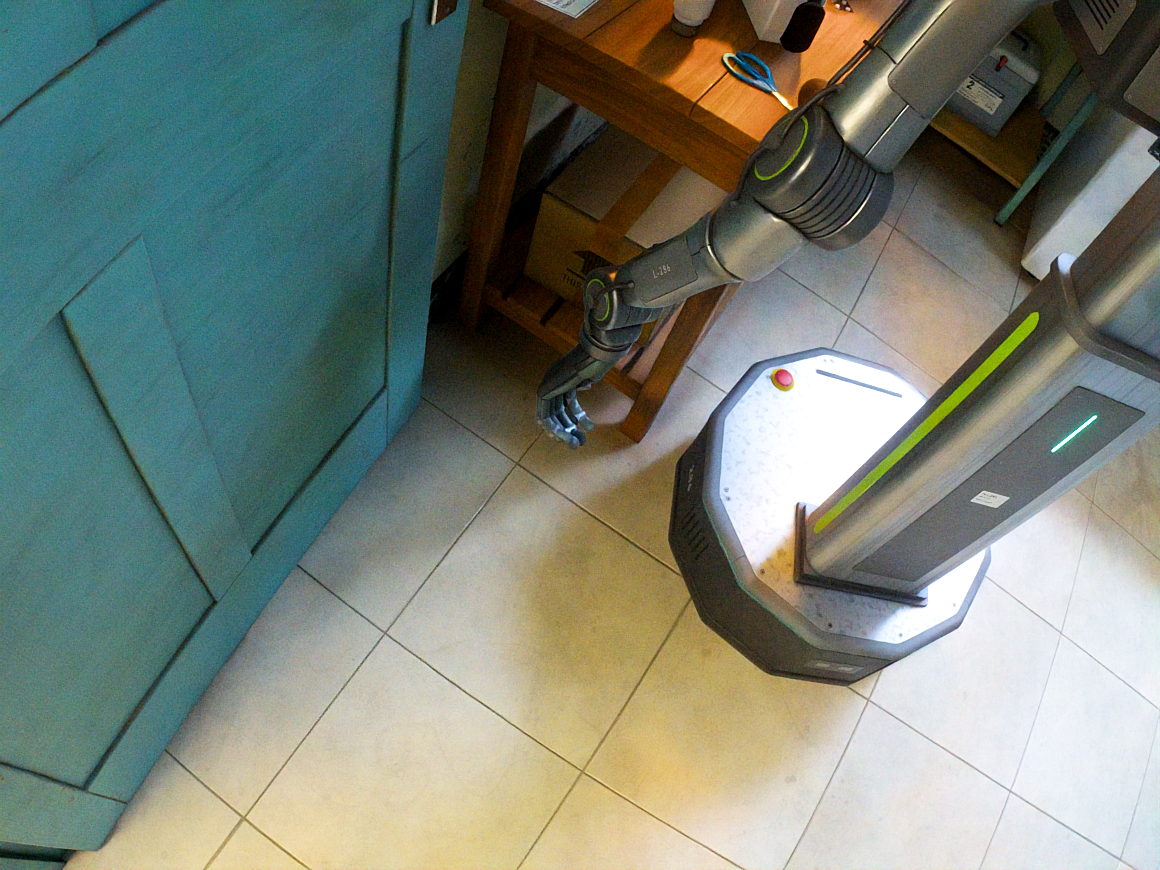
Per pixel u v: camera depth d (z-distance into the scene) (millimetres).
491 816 1276
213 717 1244
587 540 1543
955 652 1593
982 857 1390
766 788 1389
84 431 639
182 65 501
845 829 1376
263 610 1349
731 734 1425
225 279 739
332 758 1262
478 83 1217
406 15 736
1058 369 779
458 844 1242
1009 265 2218
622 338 1007
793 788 1397
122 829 1112
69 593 730
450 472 1547
